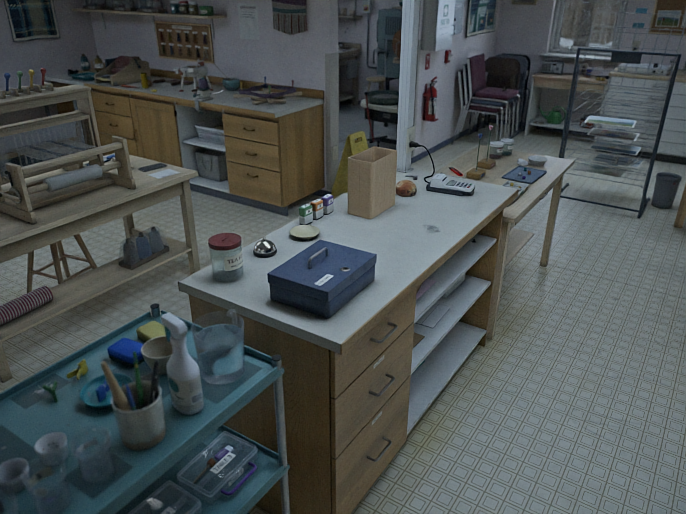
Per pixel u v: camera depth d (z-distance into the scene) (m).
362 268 1.789
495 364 2.963
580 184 5.465
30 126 2.901
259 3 4.745
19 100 2.787
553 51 6.975
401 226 2.293
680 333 3.222
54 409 1.378
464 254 2.658
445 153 6.375
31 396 1.419
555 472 2.327
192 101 4.684
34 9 5.445
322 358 1.653
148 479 1.193
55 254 3.342
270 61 4.905
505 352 3.057
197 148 5.222
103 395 1.402
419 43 5.515
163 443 1.280
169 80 5.427
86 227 3.004
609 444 2.465
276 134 4.378
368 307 1.742
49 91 2.960
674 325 3.295
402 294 1.836
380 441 2.092
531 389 2.787
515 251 3.656
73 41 5.864
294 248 2.109
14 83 5.484
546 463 2.369
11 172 2.671
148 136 5.232
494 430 2.538
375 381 1.915
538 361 2.987
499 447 2.448
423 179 2.809
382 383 1.970
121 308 3.440
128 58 5.359
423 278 1.955
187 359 1.316
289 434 1.883
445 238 2.192
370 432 1.990
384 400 2.025
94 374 1.497
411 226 2.293
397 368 2.053
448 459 2.386
